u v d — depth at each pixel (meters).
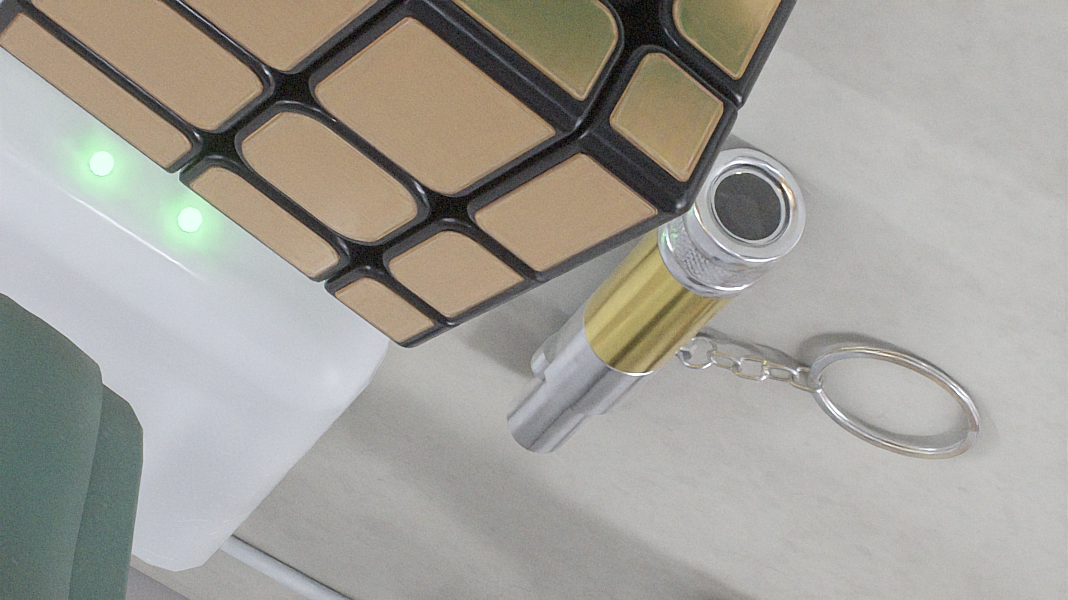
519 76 0.205
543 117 0.207
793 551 0.390
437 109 0.214
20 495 0.107
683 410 0.368
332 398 0.354
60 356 0.116
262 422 0.364
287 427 0.363
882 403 0.339
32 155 0.344
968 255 0.300
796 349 0.338
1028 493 0.341
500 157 0.216
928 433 0.340
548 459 0.403
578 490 0.408
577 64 0.208
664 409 0.370
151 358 0.363
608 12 0.211
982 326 0.312
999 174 0.284
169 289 0.348
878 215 0.302
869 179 0.297
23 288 0.364
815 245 0.314
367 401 0.417
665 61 0.212
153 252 0.347
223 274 0.348
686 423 0.371
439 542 0.454
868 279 0.315
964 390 0.327
